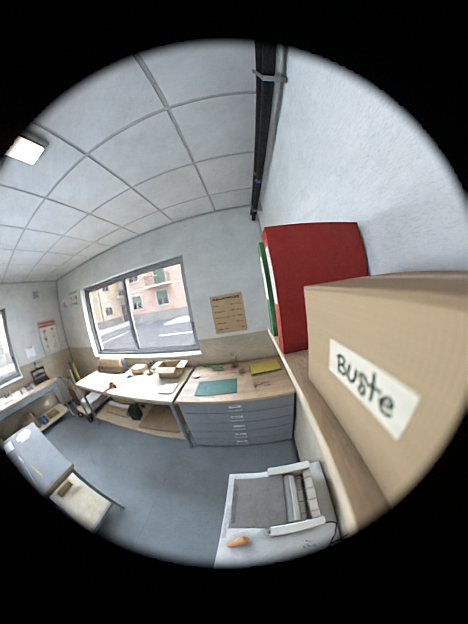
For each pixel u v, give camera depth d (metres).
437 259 0.097
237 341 2.176
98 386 1.716
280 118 0.402
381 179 0.167
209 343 2.223
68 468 0.313
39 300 2.003
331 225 0.334
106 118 0.283
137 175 0.933
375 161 0.152
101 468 0.888
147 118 0.419
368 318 0.099
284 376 1.590
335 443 0.107
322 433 0.130
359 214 0.304
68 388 2.183
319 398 0.196
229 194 1.618
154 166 0.898
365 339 0.104
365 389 0.097
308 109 0.216
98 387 1.687
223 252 2.071
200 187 1.381
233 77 0.216
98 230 1.550
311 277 0.358
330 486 0.344
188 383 1.804
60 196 0.663
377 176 0.174
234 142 0.797
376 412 0.074
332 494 0.283
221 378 1.830
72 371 2.418
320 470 0.508
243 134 0.712
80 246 1.713
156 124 0.492
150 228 2.074
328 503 0.237
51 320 2.307
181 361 2.129
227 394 1.484
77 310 2.511
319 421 0.152
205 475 1.094
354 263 0.336
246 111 0.489
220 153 0.913
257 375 1.748
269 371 1.756
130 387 1.747
